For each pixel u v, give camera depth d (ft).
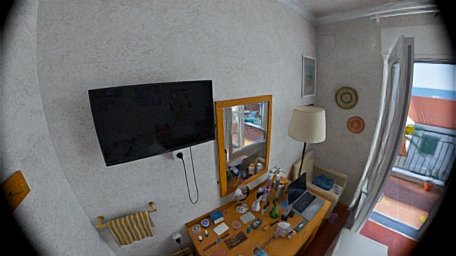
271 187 4.197
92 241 1.429
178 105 2.019
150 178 2.284
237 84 3.102
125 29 1.732
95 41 1.523
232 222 3.019
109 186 1.866
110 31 1.615
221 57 2.769
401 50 1.445
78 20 1.314
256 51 3.291
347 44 4.268
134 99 1.659
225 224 2.967
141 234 2.001
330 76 5.121
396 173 5.459
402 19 2.459
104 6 1.475
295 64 4.409
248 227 2.696
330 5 3.690
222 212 3.352
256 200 3.336
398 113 1.636
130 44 1.821
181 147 2.138
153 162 2.290
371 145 3.968
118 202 1.961
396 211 3.505
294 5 3.939
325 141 5.649
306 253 3.343
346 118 4.773
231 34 2.816
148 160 2.235
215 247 2.361
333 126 5.282
